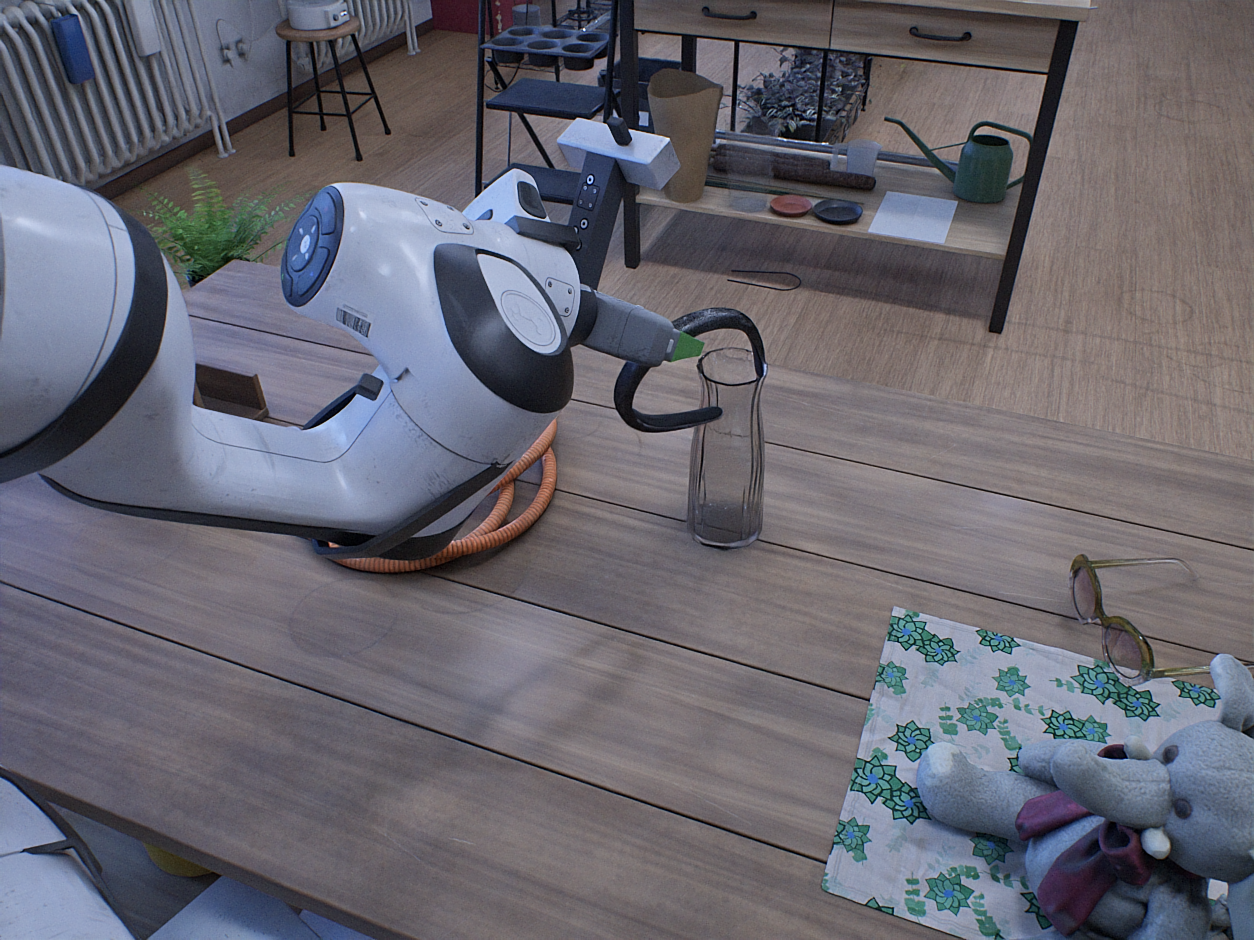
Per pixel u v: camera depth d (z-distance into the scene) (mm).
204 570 1028
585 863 774
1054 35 2330
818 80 3821
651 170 651
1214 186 3619
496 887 759
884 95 4392
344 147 3963
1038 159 2507
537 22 4389
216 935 854
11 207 339
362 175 3743
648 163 646
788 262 3173
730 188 3027
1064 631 954
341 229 523
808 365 2709
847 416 1229
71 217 357
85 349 352
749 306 2958
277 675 921
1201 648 937
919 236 2772
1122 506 1095
